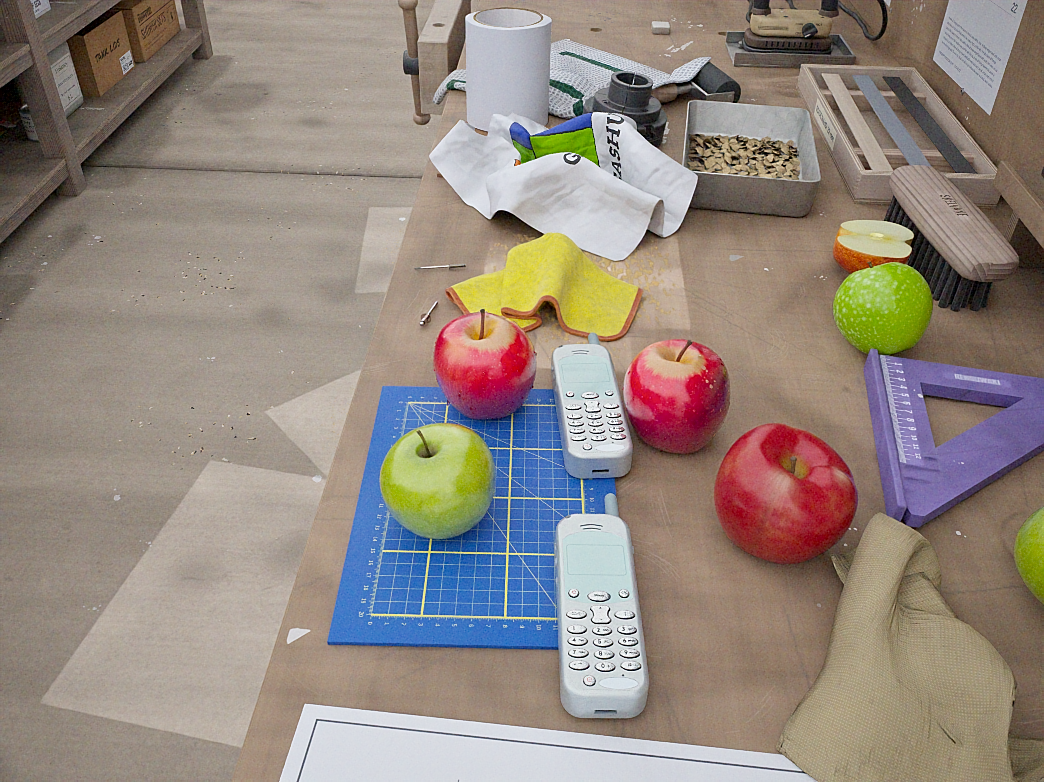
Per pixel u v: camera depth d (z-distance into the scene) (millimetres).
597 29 1447
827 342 779
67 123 2835
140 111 3471
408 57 1568
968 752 463
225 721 1483
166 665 1564
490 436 674
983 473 633
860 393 725
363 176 3056
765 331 791
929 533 608
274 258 2631
